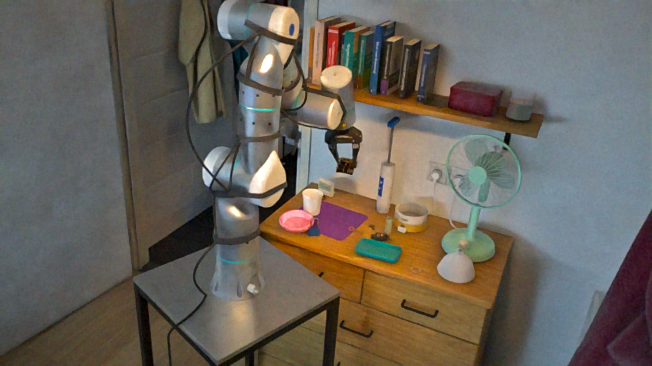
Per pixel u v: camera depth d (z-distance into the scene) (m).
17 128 2.188
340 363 2.014
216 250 1.525
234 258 1.505
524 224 1.990
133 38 2.747
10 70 2.100
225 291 1.547
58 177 2.415
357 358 1.969
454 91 1.771
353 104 1.704
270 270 1.691
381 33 1.795
